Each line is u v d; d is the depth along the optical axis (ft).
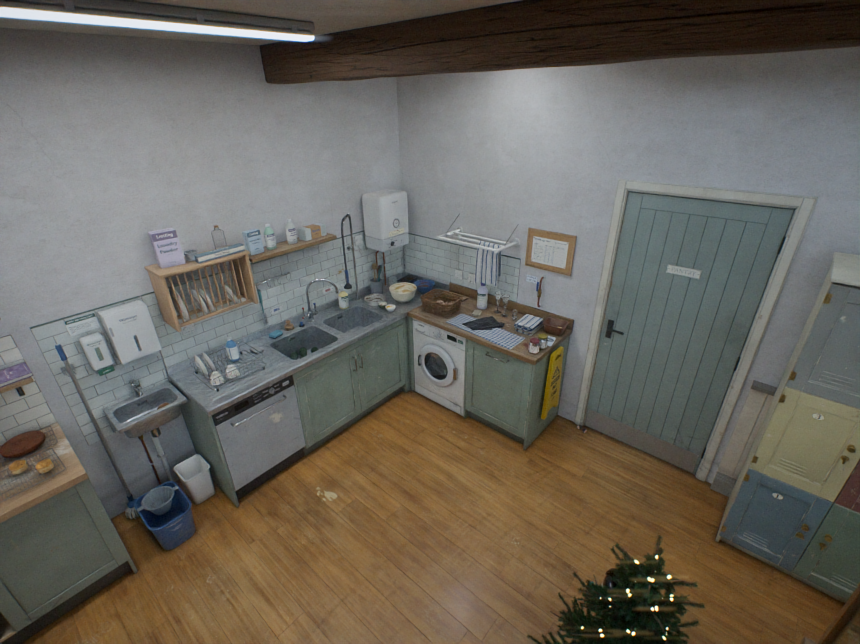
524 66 5.996
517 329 11.536
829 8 3.913
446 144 12.218
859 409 6.777
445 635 7.755
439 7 5.930
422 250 14.296
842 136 7.057
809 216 7.642
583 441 12.003
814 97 7.110
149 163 8.597
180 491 9.733
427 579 8.663
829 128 7.123
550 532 9.533
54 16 4.652
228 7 5.608
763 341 8.821
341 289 12.827
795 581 8.470
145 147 8.468
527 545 9.270
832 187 7.348
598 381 11.706
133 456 10.059
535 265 11.657
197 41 8.600
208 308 9.875
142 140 8.398
